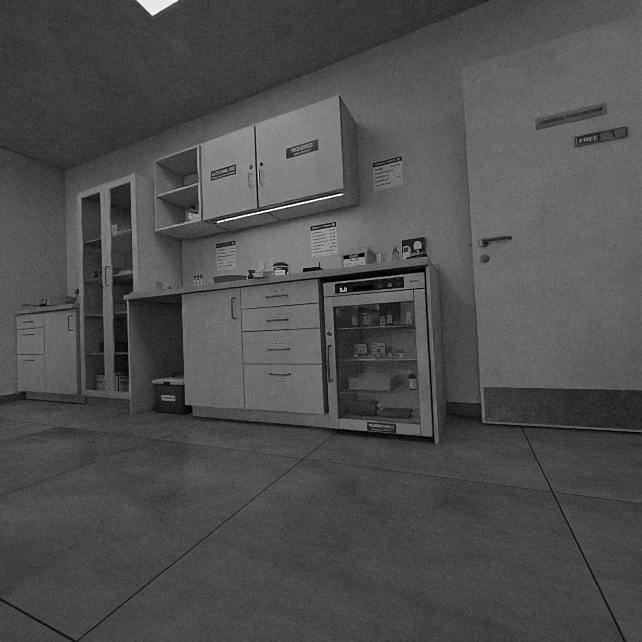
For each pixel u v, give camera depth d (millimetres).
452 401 2093
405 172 2231
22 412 2742
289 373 1913
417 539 884
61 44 2198
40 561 863
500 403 1827
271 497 1144
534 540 858
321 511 1041
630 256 1622
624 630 601
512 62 1823
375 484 1204
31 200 3512
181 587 752
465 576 747
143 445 1759
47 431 2122
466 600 682
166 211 2842
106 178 3515
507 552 818
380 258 1866
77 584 776
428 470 1301
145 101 2763
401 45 2250
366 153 2344
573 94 1717
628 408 1618
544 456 1385
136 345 2542
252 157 2354
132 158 3350
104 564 841
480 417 1999
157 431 2010
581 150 1701
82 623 668
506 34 1993
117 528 998
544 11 1914
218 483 1270
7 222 3318
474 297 2052
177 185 2967
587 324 1684
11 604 726
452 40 2117
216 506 1100
